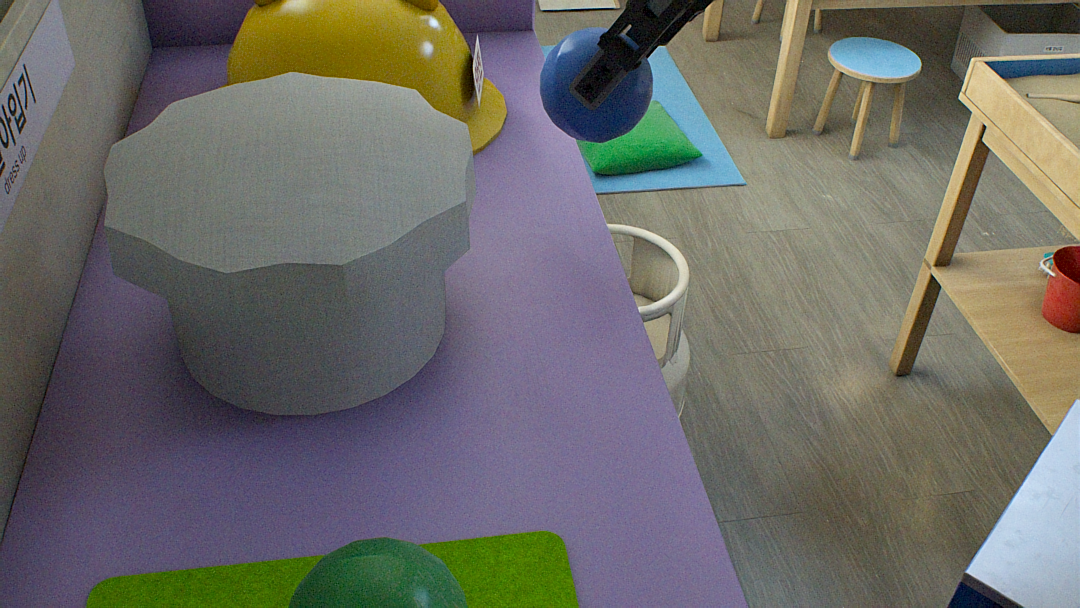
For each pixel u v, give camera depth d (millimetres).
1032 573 988
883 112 3229
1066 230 2730
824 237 2672
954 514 1952
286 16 727
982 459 2067
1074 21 3333
